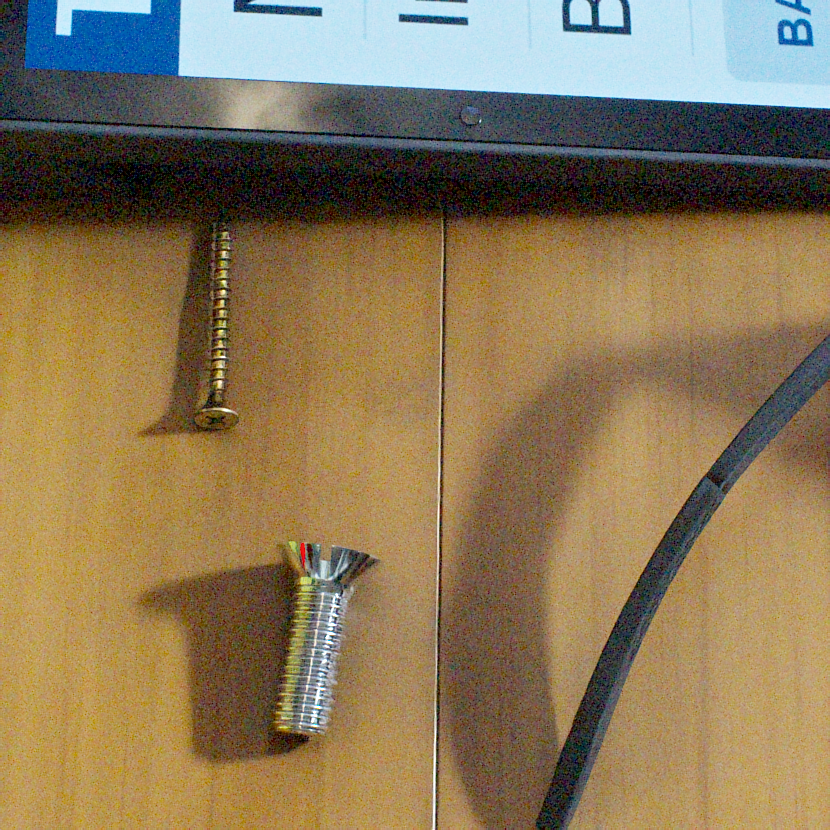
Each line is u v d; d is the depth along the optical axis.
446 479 0.407
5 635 0.397
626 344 0.416
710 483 0.381
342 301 0.420
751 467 0.407
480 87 0.412
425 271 0.422
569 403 0.412
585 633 0.397
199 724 0.391
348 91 0.409
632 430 0.410
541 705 0.392
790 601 0.398
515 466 0.408
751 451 0.381
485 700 0.393
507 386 0.413
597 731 0.378
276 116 0.405
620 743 0.390
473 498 0.406
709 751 0.389
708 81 0.417
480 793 0.387
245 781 0.388
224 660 0.395
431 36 0.414
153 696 0.393
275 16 0.412
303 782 0.388
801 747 0.389
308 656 0.385
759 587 0.399
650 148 0.411
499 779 0.388
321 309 0.419
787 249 0.423
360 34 0.413
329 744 0.390
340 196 0.427
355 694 0.393
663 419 0.411
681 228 0.424
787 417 0.385
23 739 0.391
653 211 0.426
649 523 0.404
